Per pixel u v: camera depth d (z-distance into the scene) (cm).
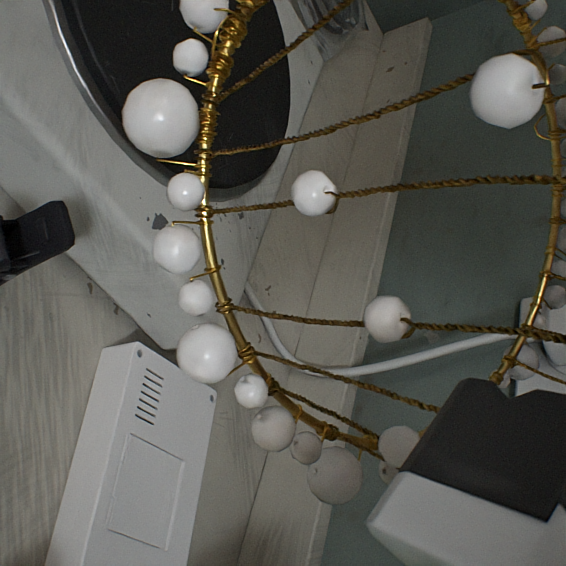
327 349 54.1
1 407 34.5
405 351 52.5
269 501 47.8
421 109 71.2
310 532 44.7
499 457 5.6
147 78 36.1
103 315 40.7
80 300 39.5
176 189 11.8
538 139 59.9
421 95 8.3
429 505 5.7
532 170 57.9
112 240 35.8
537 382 44.5
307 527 45.1
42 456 35.9
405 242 60.0
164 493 38.6
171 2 39.1
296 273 57.9
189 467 40.5
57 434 36.8
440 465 5.9
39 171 33.4
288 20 51.5
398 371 51.6
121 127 35.0
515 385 46.1
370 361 53.5
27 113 31.4
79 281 39.7
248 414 49.7
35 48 32.2
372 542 44.1
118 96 34.2
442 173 63.3
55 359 37.5
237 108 42.1
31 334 36.6
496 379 17.7
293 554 44.3
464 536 5.3
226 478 46.7
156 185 37.1
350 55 73.4
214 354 12.2
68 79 33.4
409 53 75.8
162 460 38.9
